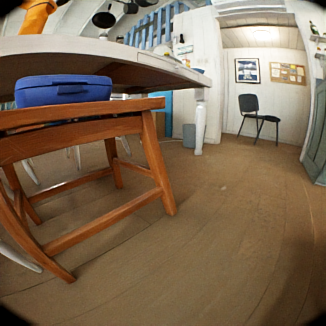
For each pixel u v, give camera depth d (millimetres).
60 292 122
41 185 607
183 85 1000
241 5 400
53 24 844
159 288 195
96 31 1731
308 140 891
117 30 1955
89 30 1595
